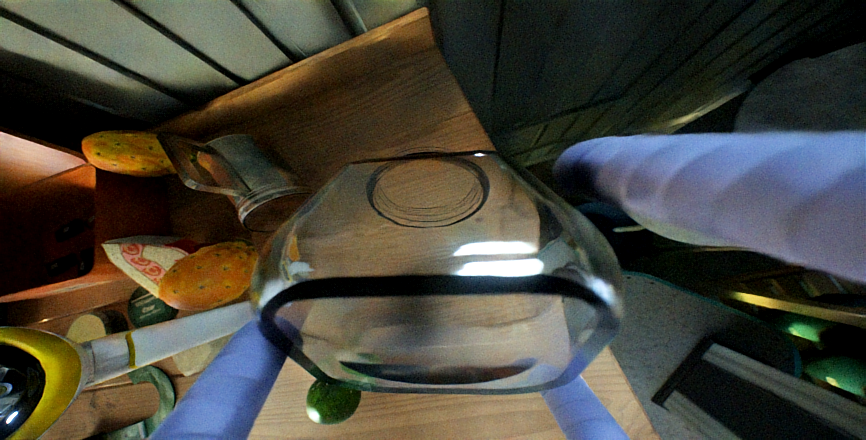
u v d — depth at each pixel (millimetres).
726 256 869
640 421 205
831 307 520
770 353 614
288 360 292
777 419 451
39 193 371
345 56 307
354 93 341
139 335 199
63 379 127
